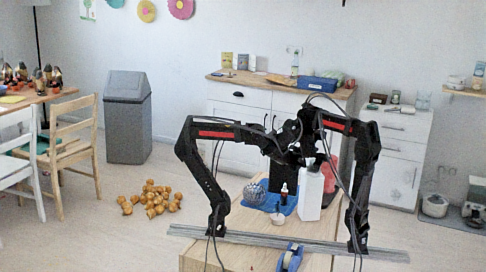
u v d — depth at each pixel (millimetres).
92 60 4925
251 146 4000
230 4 4134
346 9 3759
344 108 3571
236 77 3928
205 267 1541
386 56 3747
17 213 3411
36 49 5149
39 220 3337
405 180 3580
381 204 3785
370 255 1618
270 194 2040
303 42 3978
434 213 3645
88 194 3737
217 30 4258
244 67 4219
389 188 3649
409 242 3315
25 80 3918
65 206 3541
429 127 3393
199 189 3917
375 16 3689
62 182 3821
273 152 1562
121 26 4654
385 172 3623
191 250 1620
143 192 3676
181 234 1696
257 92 3817
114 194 3759
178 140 1535
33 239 3113
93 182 3938
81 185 3876
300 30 3958
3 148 2870
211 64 4386
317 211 1841
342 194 2099
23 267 2832
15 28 4846
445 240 3364
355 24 3767
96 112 3418
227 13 4170
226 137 1550
